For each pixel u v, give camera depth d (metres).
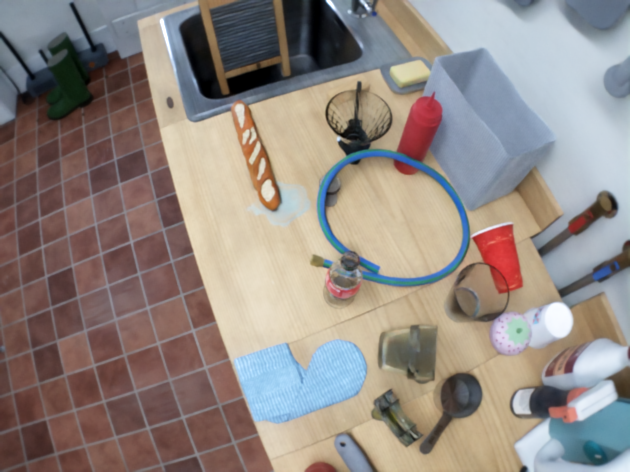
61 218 1.692
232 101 0.809
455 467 0.564
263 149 0.741
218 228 0.706
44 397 1.386
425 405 0.604
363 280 0.679
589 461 0.471
